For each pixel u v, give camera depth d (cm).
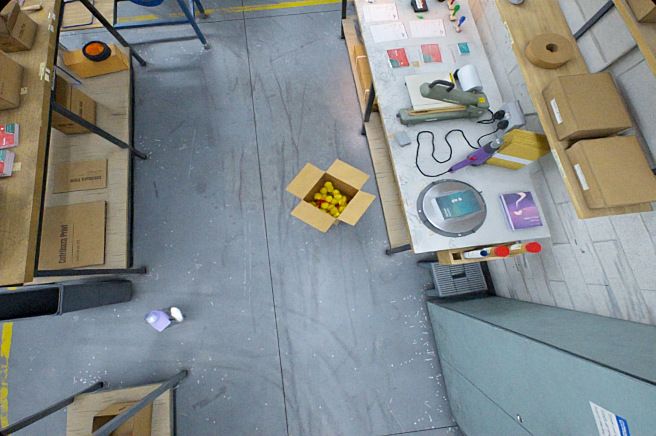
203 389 194.5
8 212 134.9
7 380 196.1
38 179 140.8
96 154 213.8
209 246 218.5
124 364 198.4
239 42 265.6
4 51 156.2
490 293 205.8
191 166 234.8
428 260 215.6
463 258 136.2
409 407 191.6
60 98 191.7
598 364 75.5
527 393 104.4
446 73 150.4
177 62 260.2
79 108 206.9
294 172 233.2
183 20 237.2
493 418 133.7
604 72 97.6
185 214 224.8
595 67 107.0
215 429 188.7
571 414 84.9
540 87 106.3
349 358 199.1
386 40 162.7
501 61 156.0
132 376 196.6
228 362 198.5
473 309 158.5
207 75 256.7
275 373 196.8
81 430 169.9
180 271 213.9
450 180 141.2
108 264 193.7
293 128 243.1
